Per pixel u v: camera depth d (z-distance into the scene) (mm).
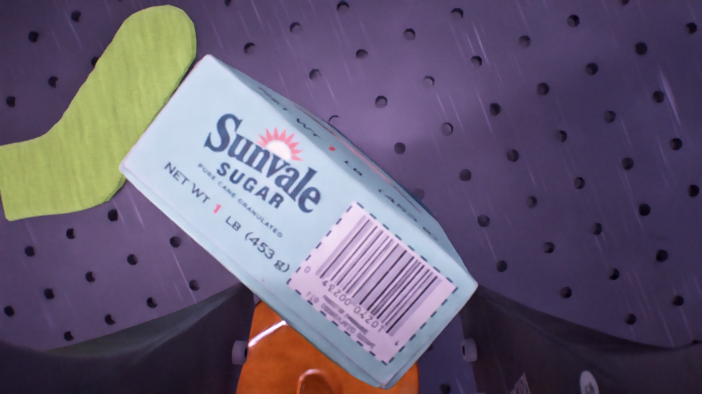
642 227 489
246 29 490
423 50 484
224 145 120
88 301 522
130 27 479
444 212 497
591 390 70
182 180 122
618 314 498
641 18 472
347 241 118
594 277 496
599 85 479
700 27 470
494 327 114
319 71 501
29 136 509
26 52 502
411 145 493
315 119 161
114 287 519
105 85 485
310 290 121
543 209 492
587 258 494
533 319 97
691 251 489
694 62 473
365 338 121
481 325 124
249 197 120
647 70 476
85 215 514
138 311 520
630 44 475
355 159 137
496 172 491
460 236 498
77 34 498
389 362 122
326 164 118
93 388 63
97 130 490
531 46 479
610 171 486
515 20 478
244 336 137
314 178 118
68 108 492
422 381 513
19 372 51
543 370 87
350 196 117
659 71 476
